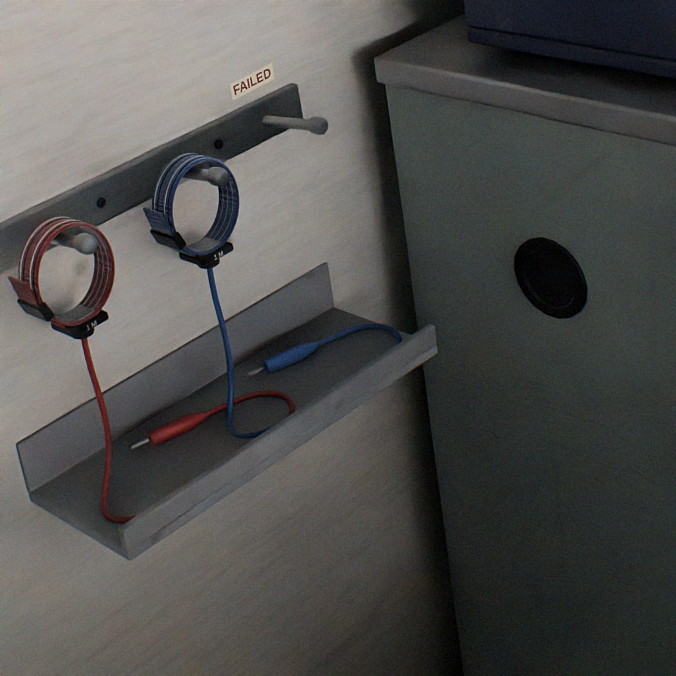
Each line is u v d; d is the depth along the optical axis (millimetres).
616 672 1165
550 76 1025
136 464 1014
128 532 928
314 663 1233
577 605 1170
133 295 1037
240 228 1094
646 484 1070
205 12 1037
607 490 1100
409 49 1113
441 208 1120
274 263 1123
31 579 1020
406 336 1113
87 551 1049
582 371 1075
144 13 1002
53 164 974
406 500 1276
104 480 982
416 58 1093
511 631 1241
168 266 1054
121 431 1046
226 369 1103
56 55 961
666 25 950
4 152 947
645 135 954
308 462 1186
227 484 979
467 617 1277
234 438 1025
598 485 1105
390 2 1159
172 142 1030
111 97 996
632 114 956
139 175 1012
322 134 1040
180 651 1127
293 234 1131
